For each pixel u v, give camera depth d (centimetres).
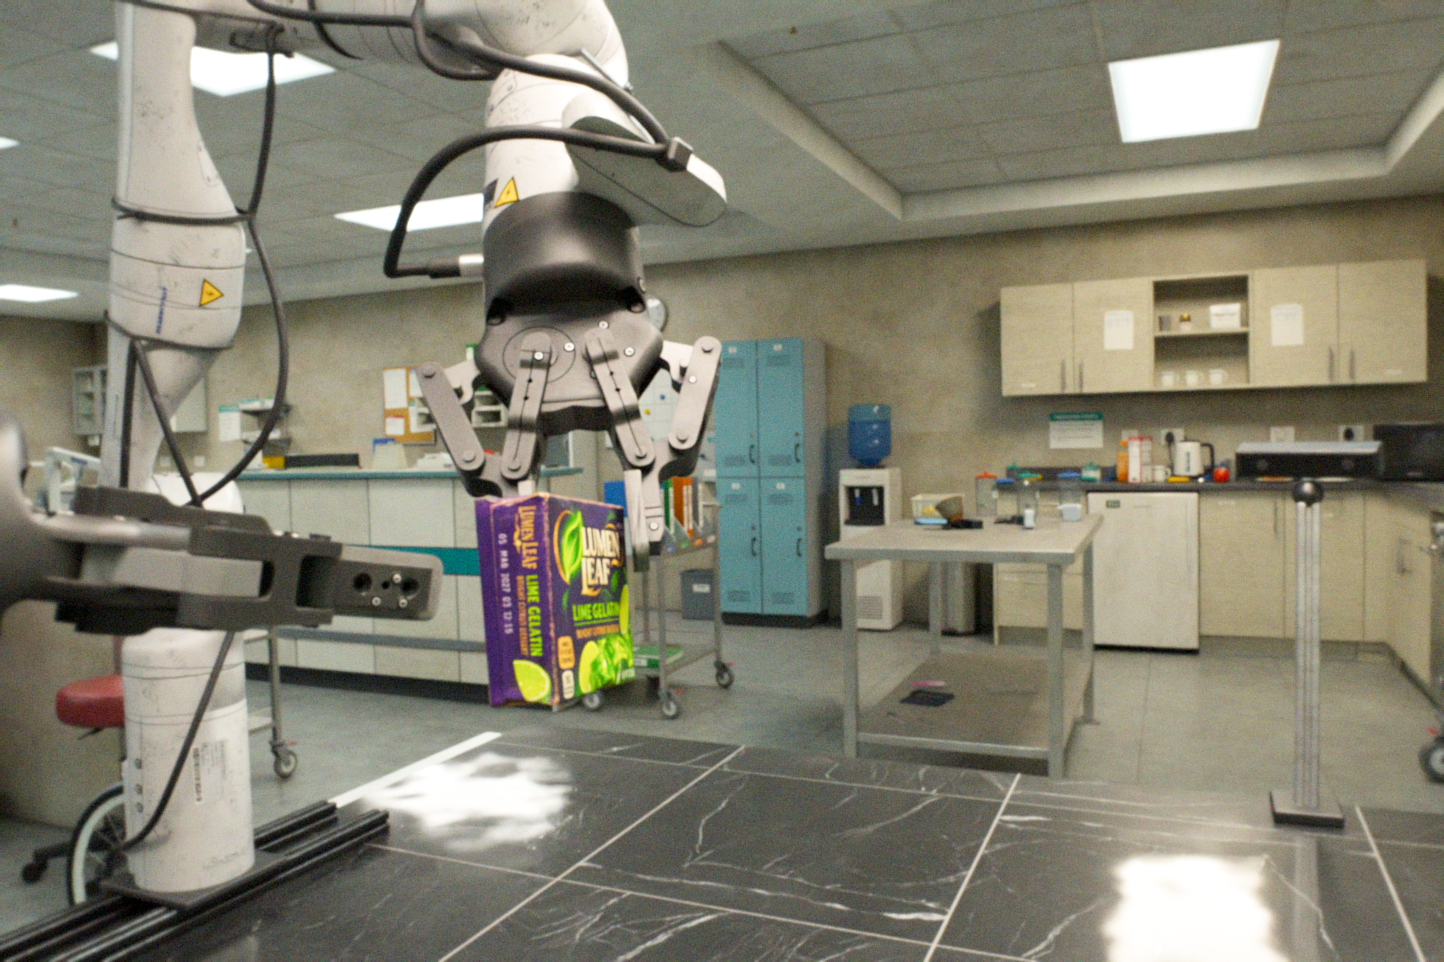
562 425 46.1
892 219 593.9
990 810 104.3
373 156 491.4
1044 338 597.3
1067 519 399.8
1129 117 455.2
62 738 330.0
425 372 45.3
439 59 62.0
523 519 35.9
